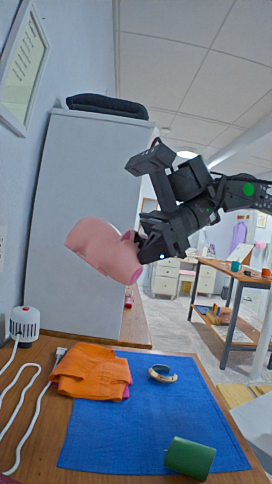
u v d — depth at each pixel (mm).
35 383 499
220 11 1220
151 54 1759
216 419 469
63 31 690
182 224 423
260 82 1861
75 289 780
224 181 437
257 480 315
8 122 491
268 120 2367
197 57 1711
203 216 456
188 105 2532
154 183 447
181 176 443
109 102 813
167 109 2702
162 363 689
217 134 3184
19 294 766
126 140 771
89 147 762
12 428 358
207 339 2958
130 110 823
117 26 1476
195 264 5295
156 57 1790
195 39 1513
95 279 784
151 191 5265
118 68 2004
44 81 662
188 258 4950
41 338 711
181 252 417
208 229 5418
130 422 435
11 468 281
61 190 761
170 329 3138
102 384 522
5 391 440
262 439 588
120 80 2210
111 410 462
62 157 755
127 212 783
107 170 771
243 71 1769
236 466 345
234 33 1381
